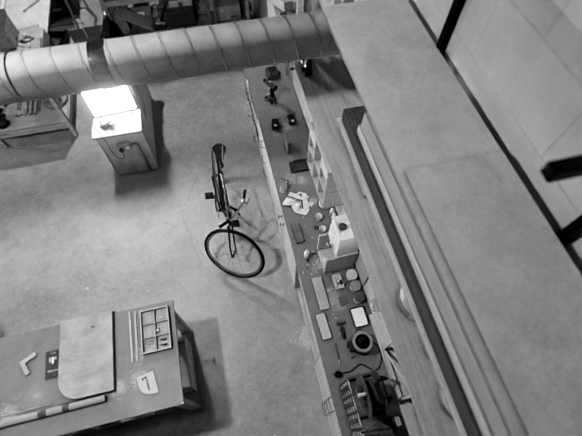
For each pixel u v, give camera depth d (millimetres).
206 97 5558
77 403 2791
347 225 2917
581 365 924
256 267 4333
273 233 4539
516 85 1179
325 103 2418
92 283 4211
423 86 1380
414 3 1640
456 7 1336
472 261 1047
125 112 4448
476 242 1075
